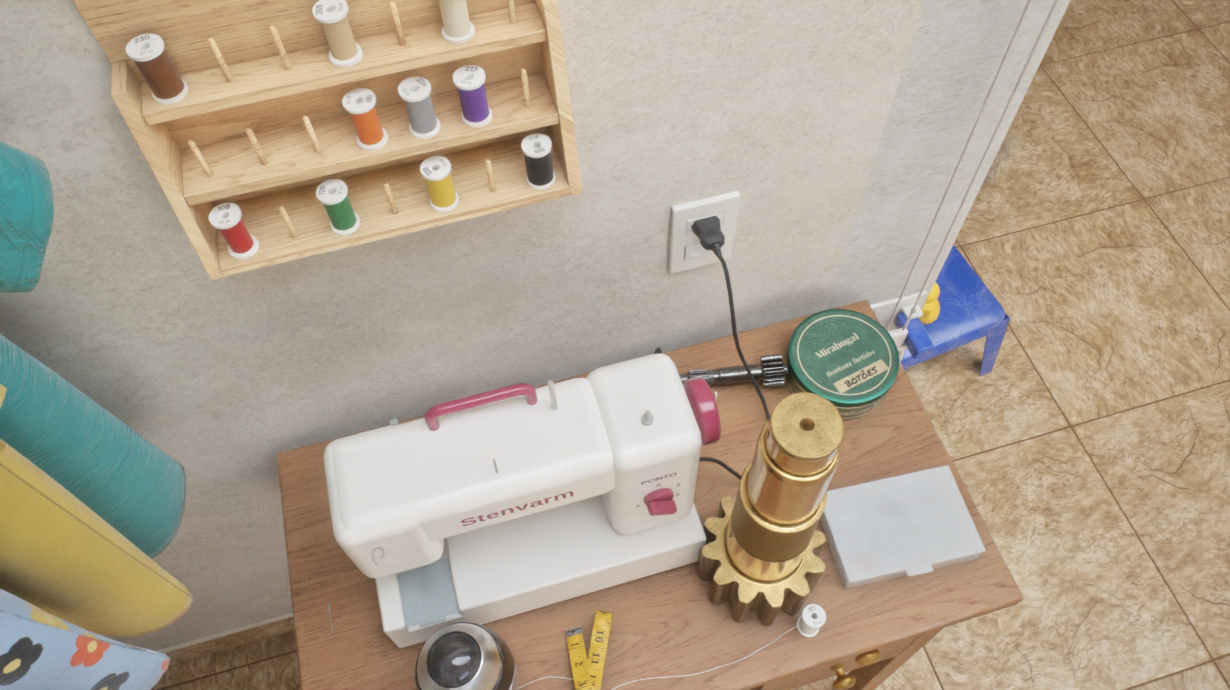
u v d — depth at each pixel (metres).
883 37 0.928
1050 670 1.775
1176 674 1.767
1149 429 2.040
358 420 1.257
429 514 0.869
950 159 1.141
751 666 1.070
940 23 0.935
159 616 0.956
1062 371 2.122
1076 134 2.509
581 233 1.054
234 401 1.136
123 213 0.838
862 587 1.116
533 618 1.103
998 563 1.128
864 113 1.020
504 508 0.898
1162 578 1.866
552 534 1.070
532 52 0.807
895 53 0.953
